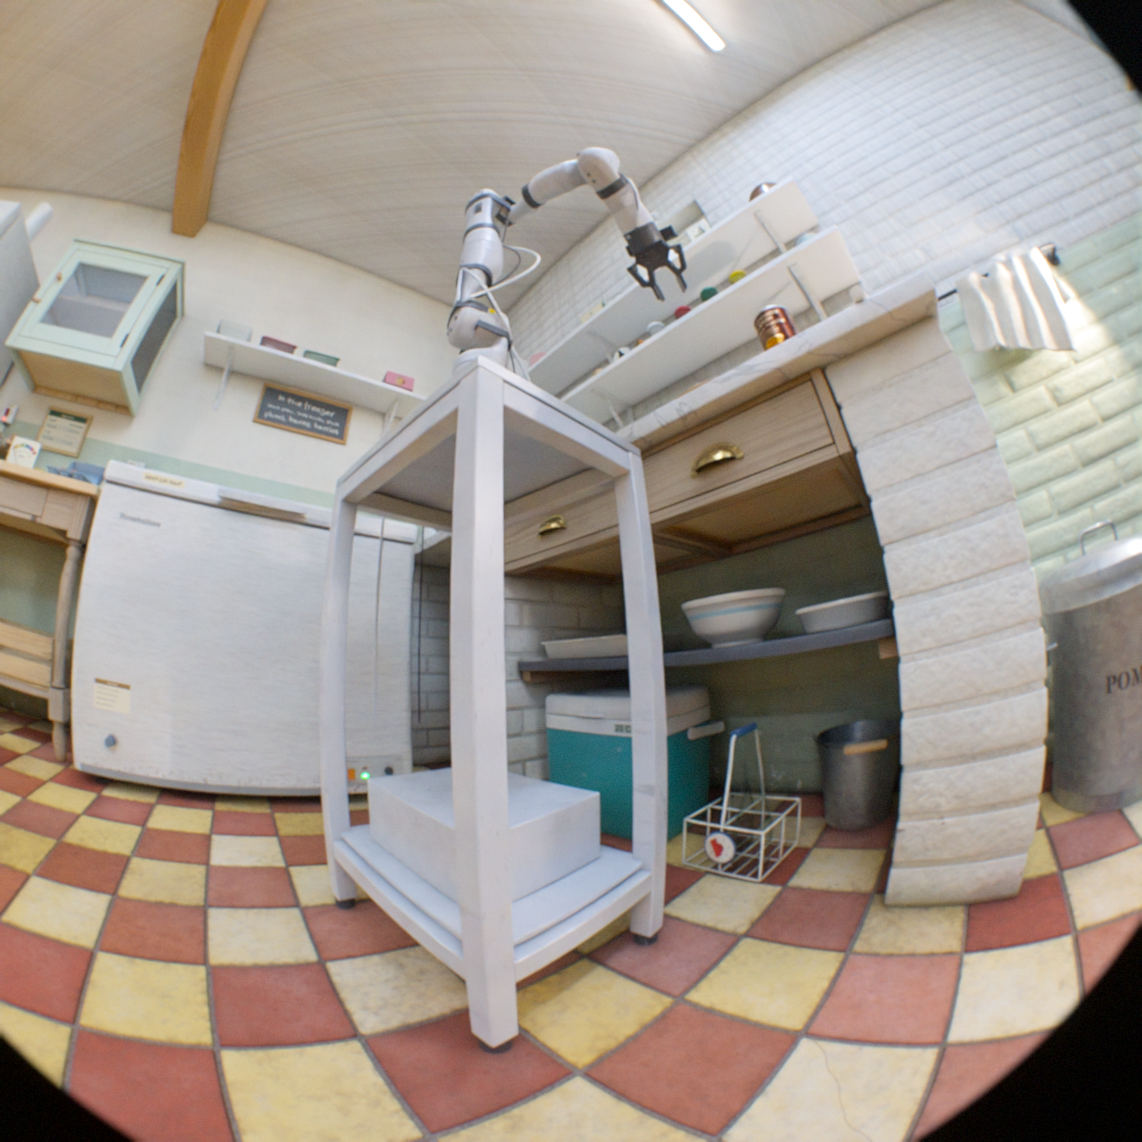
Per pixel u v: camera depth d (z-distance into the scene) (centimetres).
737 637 72.1
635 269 79.6
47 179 75.7
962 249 56.5
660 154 152.0
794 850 50.4
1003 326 45.7
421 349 229.9
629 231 72.4
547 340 215.3
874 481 44.7
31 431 88.1
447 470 63.3
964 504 33.3
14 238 50.1
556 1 81.4
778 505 76.5
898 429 42.2
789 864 46.2
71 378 94.8
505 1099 10.2
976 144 40.6
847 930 23.9
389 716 105.7
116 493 74.5
